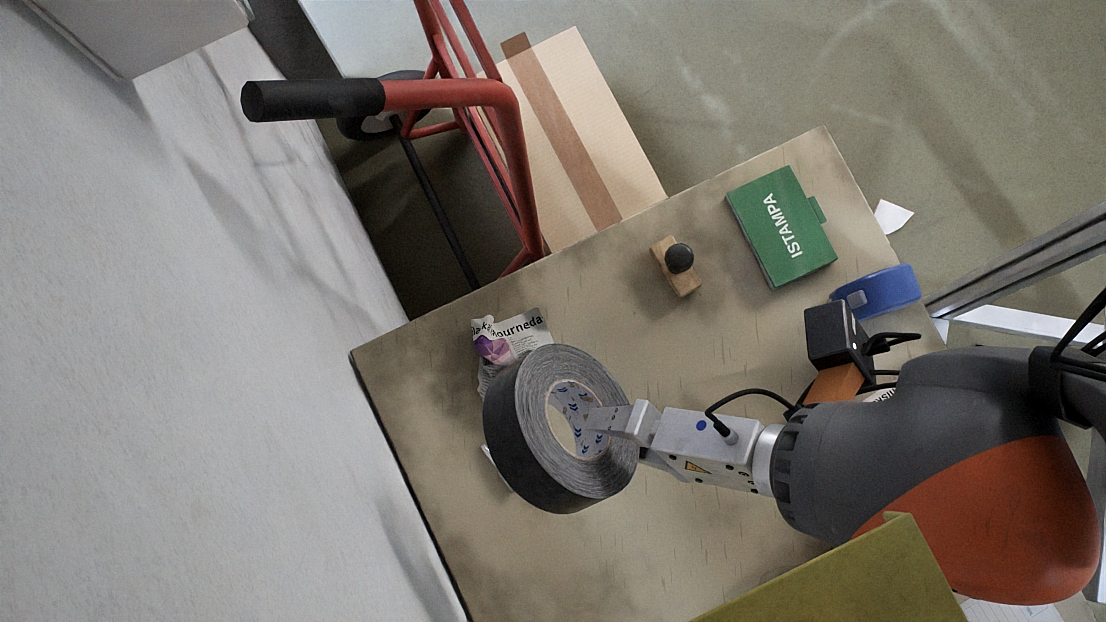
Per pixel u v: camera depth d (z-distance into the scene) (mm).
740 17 1991
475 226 1941
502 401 810
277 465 621
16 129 467
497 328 1050
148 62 673
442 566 1016
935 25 1980
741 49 1981
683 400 1036
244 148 1041
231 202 853
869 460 678
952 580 645
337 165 1964
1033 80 1960
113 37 631
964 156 1941
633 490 1024
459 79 904
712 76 1974
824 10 1989
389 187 1955
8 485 321
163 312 547
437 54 1592
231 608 448
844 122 1955
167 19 639
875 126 1953
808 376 1037
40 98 518
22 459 336
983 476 627
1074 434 1861
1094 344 666
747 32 1986
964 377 661
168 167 704
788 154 1071
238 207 872
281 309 846
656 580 1011
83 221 495
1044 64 1964
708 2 1996
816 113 1959
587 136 1749
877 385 787
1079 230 1244
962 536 630
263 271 848
